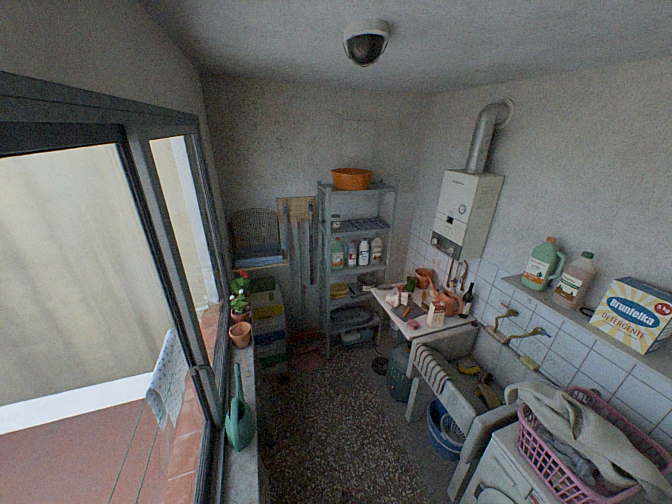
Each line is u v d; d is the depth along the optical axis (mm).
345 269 2278
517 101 1478
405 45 939
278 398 2224
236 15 739
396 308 2017
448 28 772
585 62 1062
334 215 2102
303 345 2776
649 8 611
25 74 290
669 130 961
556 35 794
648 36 775
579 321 1161
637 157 1049
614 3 595
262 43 979
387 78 1537
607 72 1104
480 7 638
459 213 1702
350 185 1908
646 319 972
